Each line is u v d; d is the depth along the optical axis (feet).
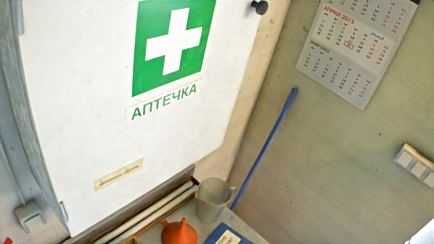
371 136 3.396
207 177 4.776
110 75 1.223
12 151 1.685
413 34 2.620
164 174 2.130
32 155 1.425
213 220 3.511
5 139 1.594
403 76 2.866
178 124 1.887
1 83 1.390
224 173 5.314
